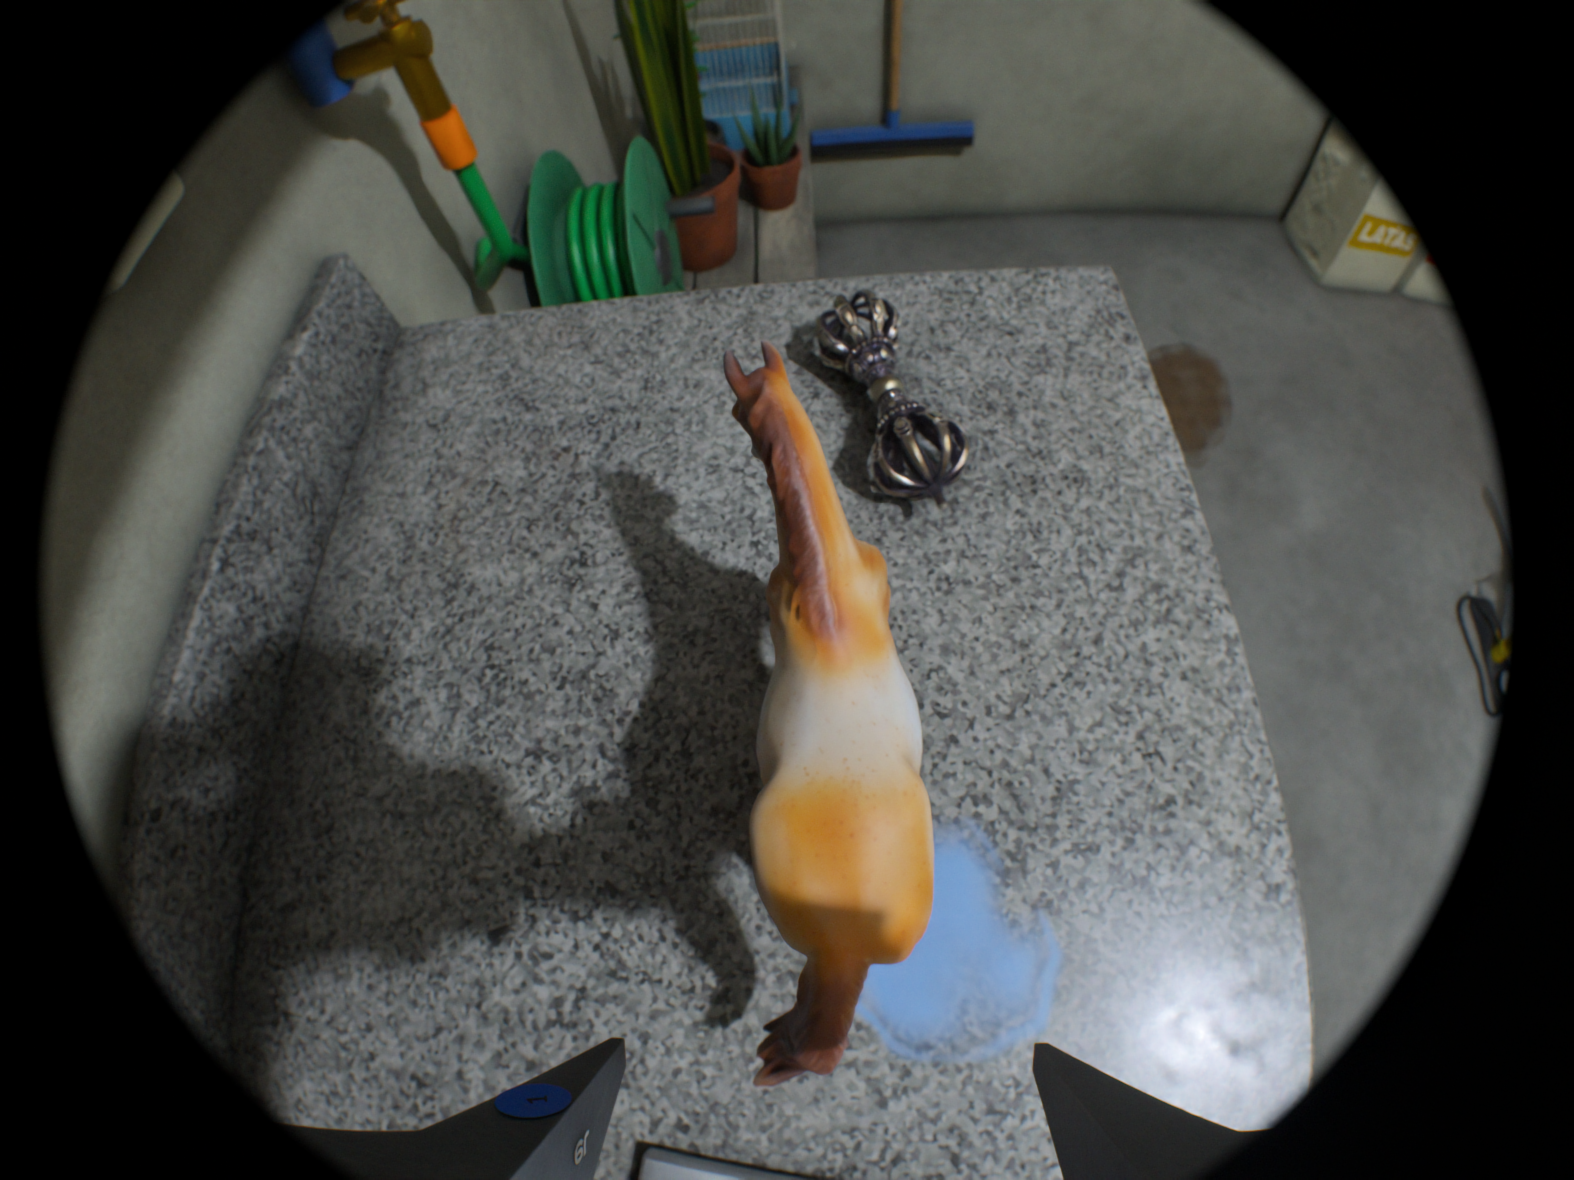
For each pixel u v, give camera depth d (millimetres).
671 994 256
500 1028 255
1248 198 1563
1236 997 231
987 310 393
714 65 1278
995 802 275
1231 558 1205
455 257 547
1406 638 1098
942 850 269
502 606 339
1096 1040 232
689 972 259
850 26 1243
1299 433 1307
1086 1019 236
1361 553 1179
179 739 260
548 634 329
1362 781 1006
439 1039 254
